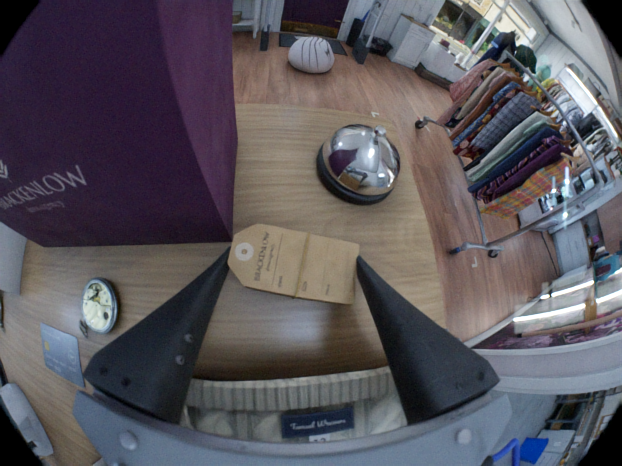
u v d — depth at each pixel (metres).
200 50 0.055
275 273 0.139
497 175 1.017
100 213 0.088
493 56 1.684
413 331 0.082
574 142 1.209
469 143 1.250
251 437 0.077
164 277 0.144
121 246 0.142
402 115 1.808
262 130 0.212
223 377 0.127
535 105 0.676
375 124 0.253
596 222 1.102
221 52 0.087
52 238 0.098
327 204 0.194
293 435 0.082
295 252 0.147
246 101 1.470
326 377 0.112
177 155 0.066
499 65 0.780
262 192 0.186
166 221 0.115
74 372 0.081
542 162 0.648
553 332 0.456
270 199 0.185
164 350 0.060
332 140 0.180
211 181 0.097
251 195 0.183
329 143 0.182
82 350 0.096
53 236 0.096
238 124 0.210
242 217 0.174
